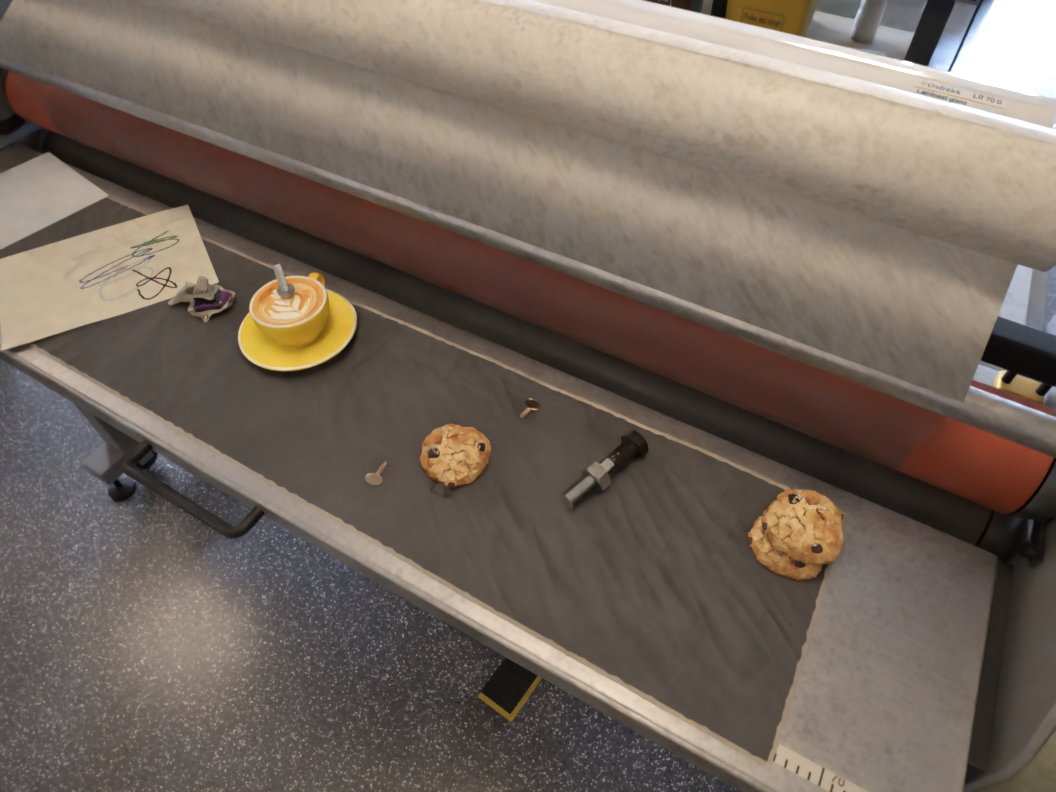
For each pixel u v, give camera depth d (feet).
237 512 5.751
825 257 2.069
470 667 4.963
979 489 2.231
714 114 1.921
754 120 1.880
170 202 3.680
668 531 2.348
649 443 2.582
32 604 5.215
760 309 2.083
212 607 5.224
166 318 2.982
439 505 2.402
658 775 4.523
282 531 5.644
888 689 2.021
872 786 1.857
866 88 1.815
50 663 4.934
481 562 2.270
